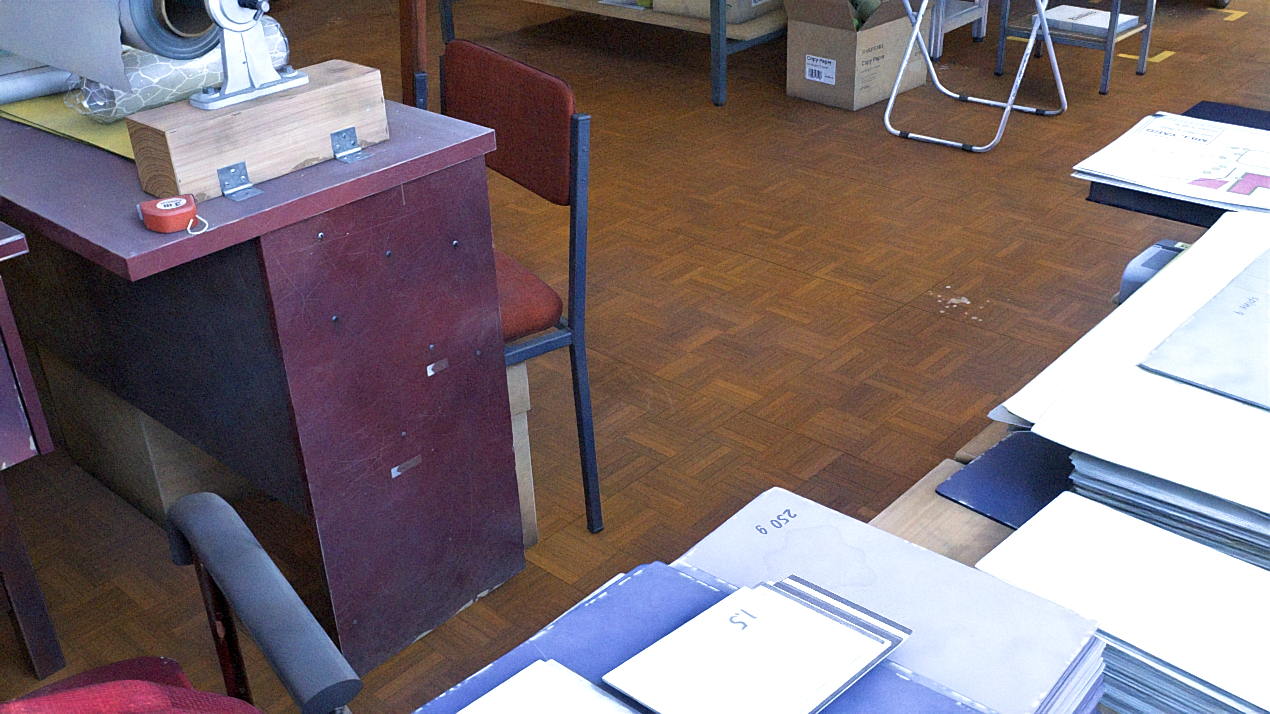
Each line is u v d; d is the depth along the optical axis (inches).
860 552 33.96
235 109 61.53
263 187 63.07
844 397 102.63
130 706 23.82
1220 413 38.68
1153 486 36.85
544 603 81.26
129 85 66.50
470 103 85.61
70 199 62.64
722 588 32.09
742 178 147.80
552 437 98.99
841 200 140.49
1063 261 124.03
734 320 115.58
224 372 70.37
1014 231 130.99
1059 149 152.23
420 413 72.69
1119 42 193.03
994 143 150.62
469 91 85.32
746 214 137.98
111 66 66.82
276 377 66.11
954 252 126.93
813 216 136.72
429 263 69.76
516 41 207.98
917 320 114.15
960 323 113.30
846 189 143.39
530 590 82.47
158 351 75.76
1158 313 43.96
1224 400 39.25
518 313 78.36
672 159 154.52
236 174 62.31
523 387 80.69
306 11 233.47
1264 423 38.09
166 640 79.53
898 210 137.27
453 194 69.56
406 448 72.69
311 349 65.47
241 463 73.64
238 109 61.51
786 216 137.03
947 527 39.97
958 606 31.87
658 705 26.29
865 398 102.36
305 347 65.14
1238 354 41.19
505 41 208.27
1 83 76.45
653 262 127.69
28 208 61.77
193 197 59.76
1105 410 39.20
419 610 77.65
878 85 170.36
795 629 29.08
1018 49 191.83
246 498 93.18
